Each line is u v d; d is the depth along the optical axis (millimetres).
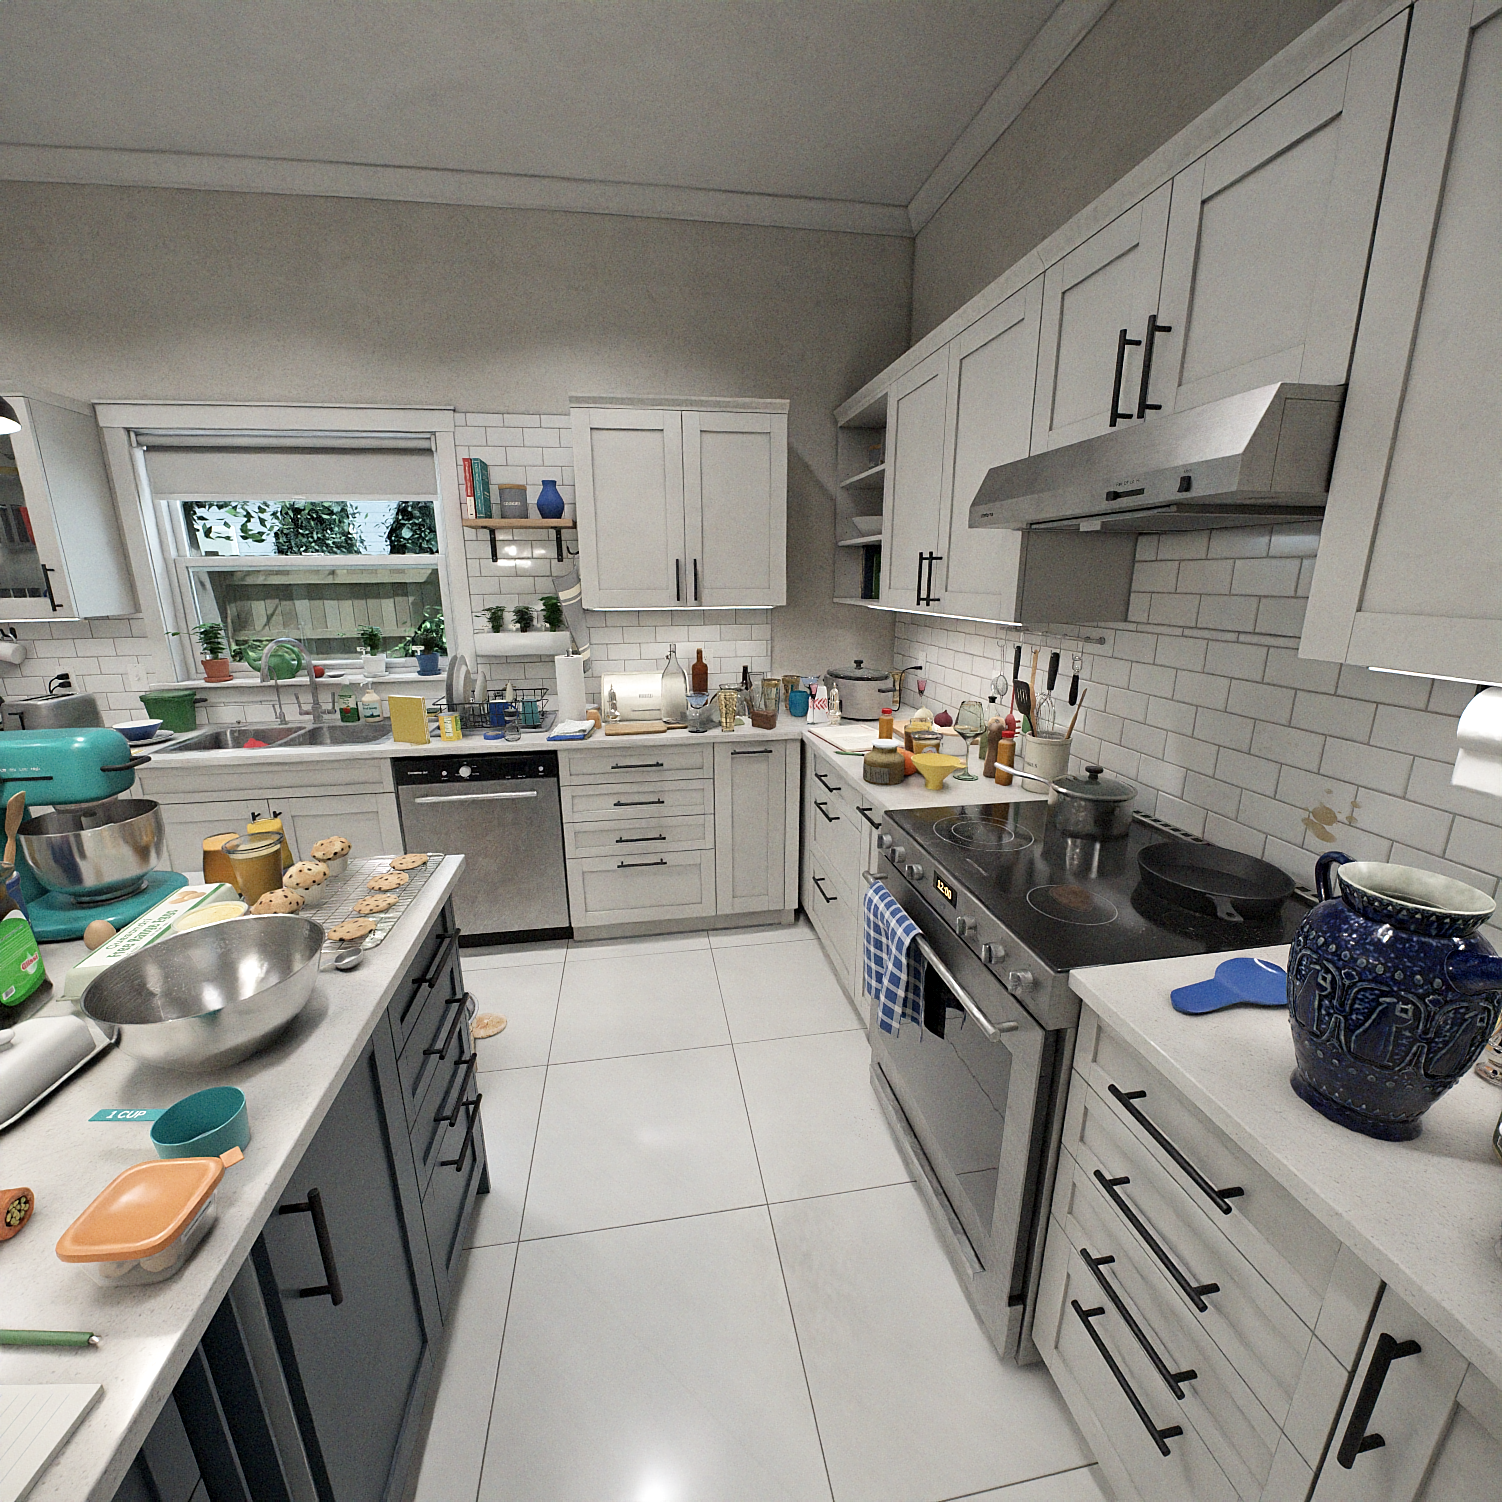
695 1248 1541
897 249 2882
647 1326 1377
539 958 2737
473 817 2589
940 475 2057
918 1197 1665
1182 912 1219
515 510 2747
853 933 2235
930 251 2745
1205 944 1112
